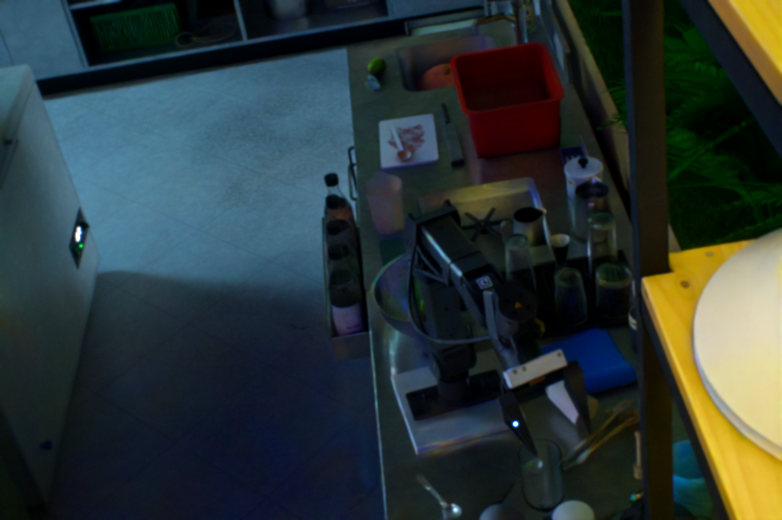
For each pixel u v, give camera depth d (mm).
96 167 5026
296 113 5151
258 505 3350
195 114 5279
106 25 5531
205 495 3410
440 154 3103
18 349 3384
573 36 3292
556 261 2570
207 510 3362
